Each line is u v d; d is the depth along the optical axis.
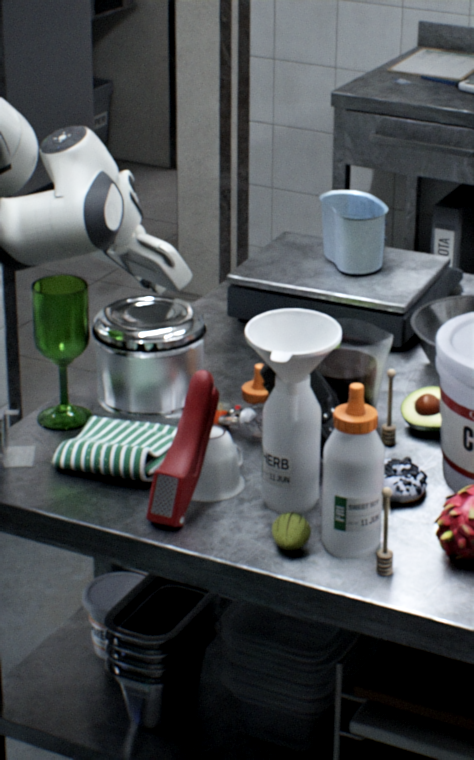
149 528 1.877
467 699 1.843
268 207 4.742
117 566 2.365
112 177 2.166
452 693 1.853
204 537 1.862
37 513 1.906
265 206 4.745
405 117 3.799
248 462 2.041
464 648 1.715
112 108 6.202
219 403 2.107
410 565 1.820
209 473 1.935
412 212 4.485
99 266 5.148
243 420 2.083
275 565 1.809
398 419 2.174
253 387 2.210
